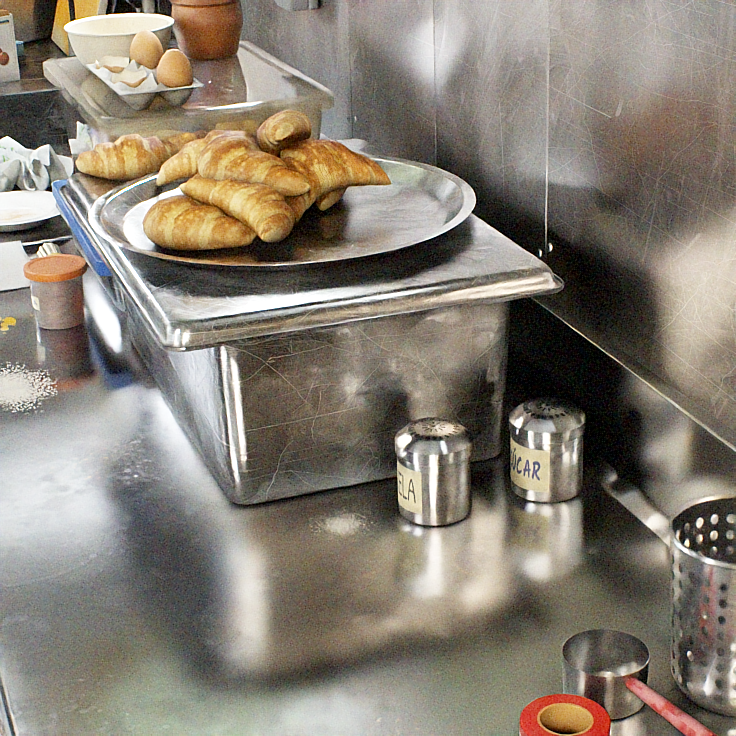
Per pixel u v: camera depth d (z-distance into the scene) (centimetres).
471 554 140.2
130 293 151.4
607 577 135.7
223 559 140.7
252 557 140.9
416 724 117.1
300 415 147.4
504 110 166.7
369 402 149.4
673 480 140.3
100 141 211.8
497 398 154.4
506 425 164.6
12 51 324.2
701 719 116.6
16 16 358.9
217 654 126.7
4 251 222.9
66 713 119.9
